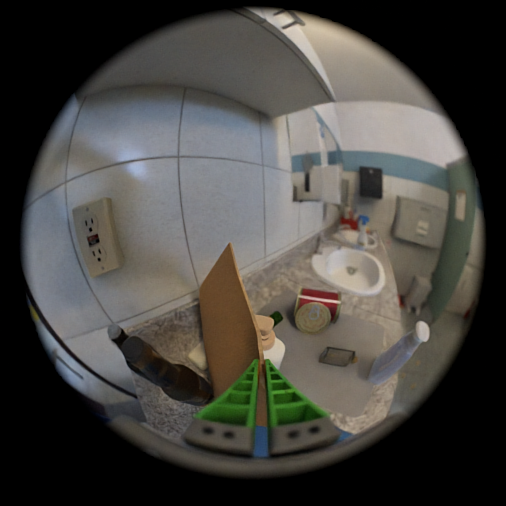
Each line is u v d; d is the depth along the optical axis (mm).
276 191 433
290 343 251
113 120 70
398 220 897
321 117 649
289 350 233
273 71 113
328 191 742
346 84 478
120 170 128
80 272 92
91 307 106
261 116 304
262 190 385
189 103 161
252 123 292
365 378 105
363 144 980
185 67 69
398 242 996
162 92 107
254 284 426
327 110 762
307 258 674
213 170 263
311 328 270
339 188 724
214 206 290
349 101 762
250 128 294
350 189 1359
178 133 181
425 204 541
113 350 126
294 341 254
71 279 72
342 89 594
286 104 239
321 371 165
